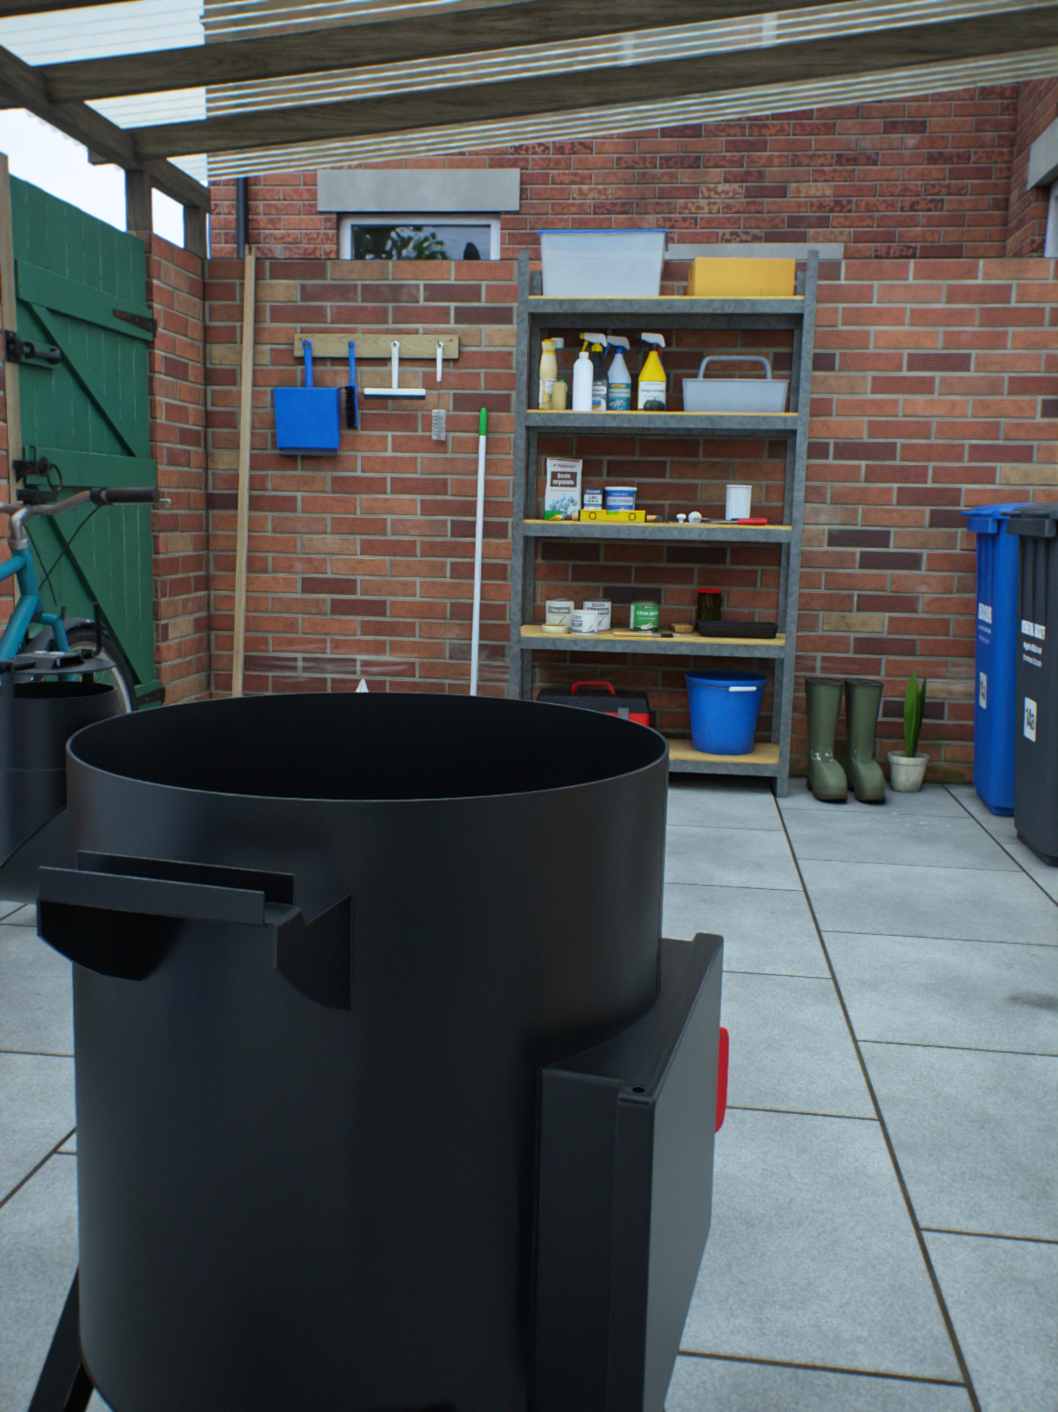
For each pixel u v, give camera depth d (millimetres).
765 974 2617
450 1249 759
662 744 921
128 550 4102
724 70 3834
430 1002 731
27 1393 1355
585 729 1051
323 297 4550
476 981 739
